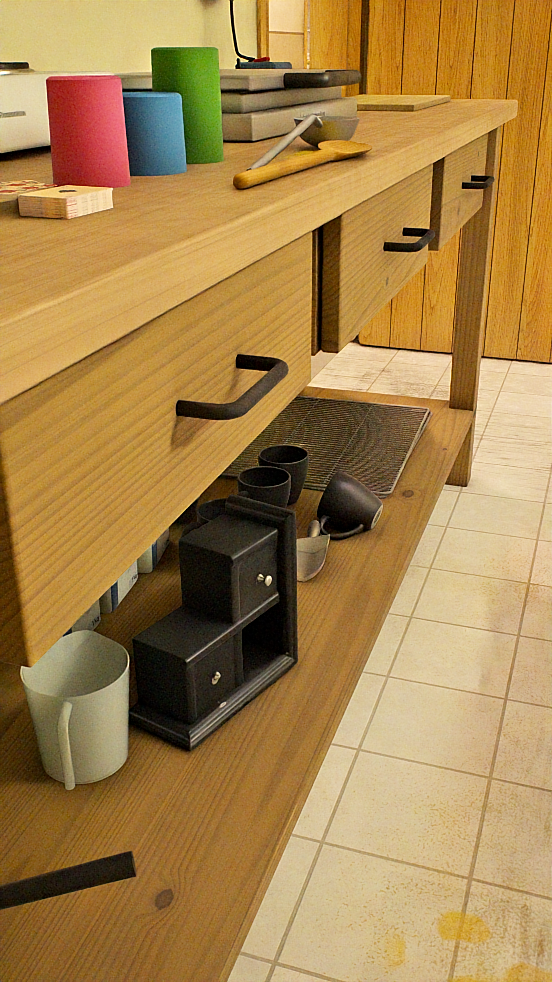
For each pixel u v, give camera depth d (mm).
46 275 444
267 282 697
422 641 1739
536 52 2908
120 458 510
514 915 1187
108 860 843
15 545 426
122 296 463
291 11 7422
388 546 1648
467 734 1502
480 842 1297
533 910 1194
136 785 1113
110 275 453
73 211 598
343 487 1668
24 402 416
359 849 1286
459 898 1211
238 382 667
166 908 953
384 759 1450
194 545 1203
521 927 1171
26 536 432
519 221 3119
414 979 1106
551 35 2876
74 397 456
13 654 451
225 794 1099
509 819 1335
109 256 485
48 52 1484
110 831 1047
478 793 1382
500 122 1785
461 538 2106
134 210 626
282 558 1257
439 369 3226
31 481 429
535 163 3032
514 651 1709
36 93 948
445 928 1170
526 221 3111
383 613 1456
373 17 3031
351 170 842
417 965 1123
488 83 2989
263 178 742
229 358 644
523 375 3162
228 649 1216
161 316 536
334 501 1665
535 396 2969
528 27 2889
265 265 688
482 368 3234
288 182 757
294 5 7468
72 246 511
